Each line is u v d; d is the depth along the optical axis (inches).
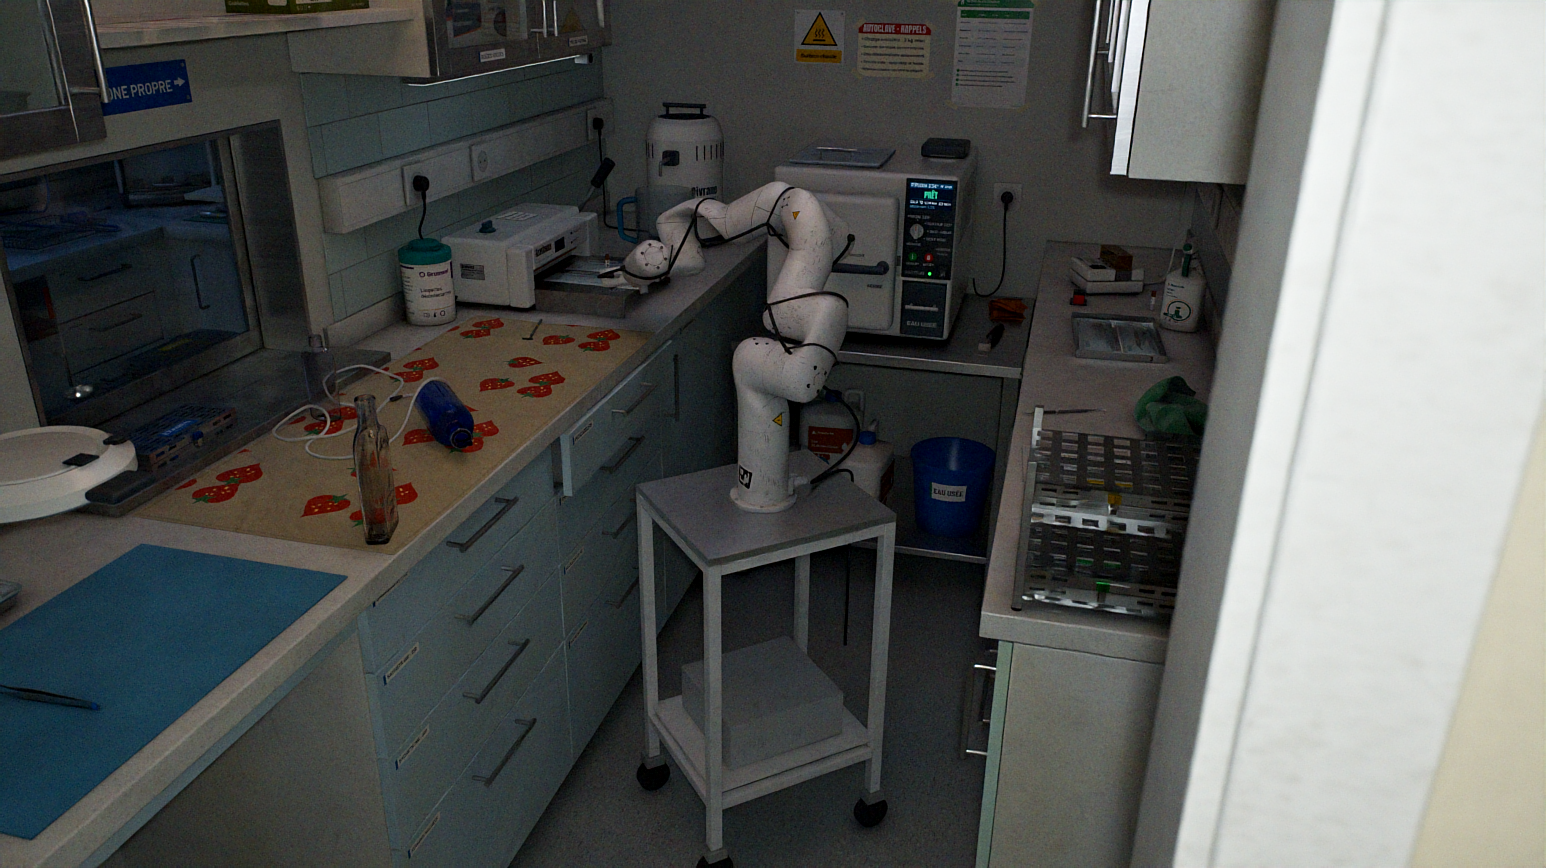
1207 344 98.07
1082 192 130.46
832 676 113.09
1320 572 13.48
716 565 76.85
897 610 124.57
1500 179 11.49
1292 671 14.03
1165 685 19.10
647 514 87.29
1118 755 58.83
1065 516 57.04
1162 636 55.91
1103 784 59.71
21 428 66.07
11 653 53.29
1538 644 13.68
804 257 80.39
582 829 93.05
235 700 50.80
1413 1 11.12
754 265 132.36
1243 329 15.27
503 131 113.90
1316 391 12.75
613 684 101.45
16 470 45.03
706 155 123.77
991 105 129.44
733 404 130.11
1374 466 12.86
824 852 90.98
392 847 68.50
